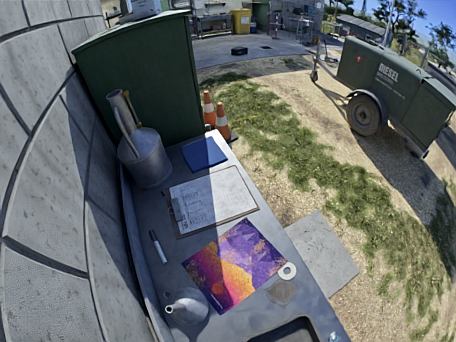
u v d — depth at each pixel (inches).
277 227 24.68
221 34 230.48
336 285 44.45
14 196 6.26
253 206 26.68
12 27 4.42
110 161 27.55
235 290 19.92
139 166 24.89
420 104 48.28
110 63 21.07
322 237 54.62
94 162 21.07
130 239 21.13
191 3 182.13
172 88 29.29
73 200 13.58
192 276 21.16
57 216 10.40
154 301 17.83
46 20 9.52
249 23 210.27
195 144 34.95
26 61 7.75
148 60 23.74
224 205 27.02
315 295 18.52
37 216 8.05
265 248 23.00
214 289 20.09
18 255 5.10
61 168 12.95
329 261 49.49
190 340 16.04
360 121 80.32
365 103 71.43
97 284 11.64
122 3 80.03
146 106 29.50
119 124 18.91
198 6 186.07
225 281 20.62
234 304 18.85
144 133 24.48
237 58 151.87
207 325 17.30
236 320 17.61
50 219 9.41
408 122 58.02
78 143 17.68
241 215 26.00
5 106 5.89
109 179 24.70
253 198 27.54
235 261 22.15
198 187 29.12
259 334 15.26
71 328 6.02
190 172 31.22
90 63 19.34
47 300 5.63
